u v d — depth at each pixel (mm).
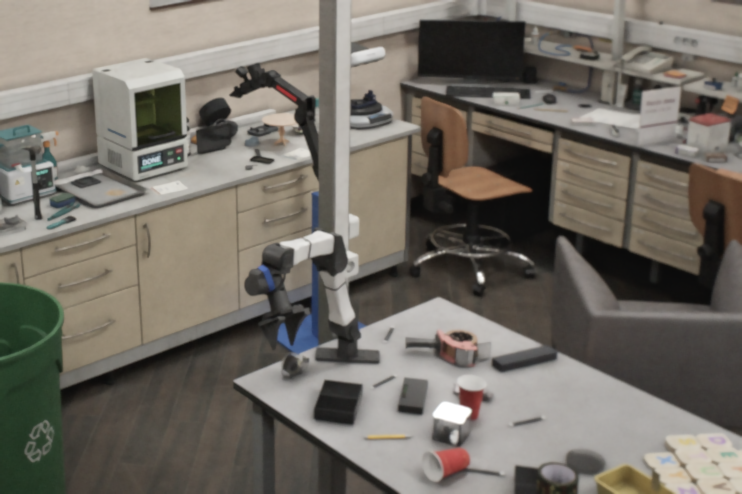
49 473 3940
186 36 5470
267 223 5207
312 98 4981
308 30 5841
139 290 4877
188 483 4243
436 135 5528
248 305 5269
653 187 5198
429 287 5727
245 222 5127
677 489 2799
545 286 5682
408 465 2958
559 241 4469
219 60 5546
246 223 5132
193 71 5471
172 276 4959
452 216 6599
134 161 4981
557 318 4436
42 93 5022
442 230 5992
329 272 3337
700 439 2984
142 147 4987
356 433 3109
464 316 3732
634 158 5268
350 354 3474
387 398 3273
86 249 4658
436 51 6231
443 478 2898
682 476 2851
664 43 5604
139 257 4827
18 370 3688
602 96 5857
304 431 3146
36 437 3837
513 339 3572
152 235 4838
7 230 4557
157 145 5041
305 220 5343
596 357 3914
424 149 5736
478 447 3022
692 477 2834
